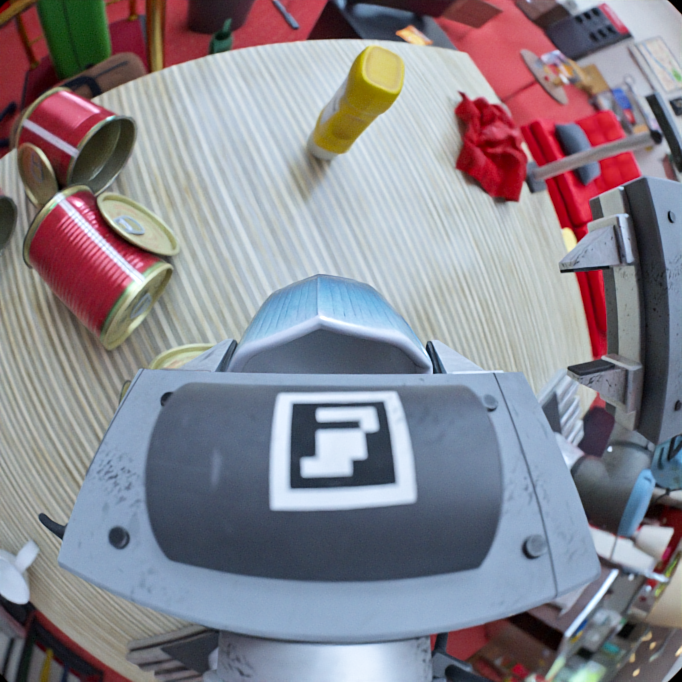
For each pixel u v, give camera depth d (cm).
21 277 20.8
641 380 11.1
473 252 40.6
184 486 5.0
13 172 18.5
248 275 30.2
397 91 19.5
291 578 5.1
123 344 25.8
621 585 82.7
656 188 8.3
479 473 5.2
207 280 28.8
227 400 6.4
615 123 109.3
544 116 192.8
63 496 22.4
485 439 5.5
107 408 25.2
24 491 20.1
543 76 113.8
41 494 21.2
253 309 30.5
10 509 18.7
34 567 18.7
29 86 47.8
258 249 30.5
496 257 42.4
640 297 11.1
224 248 29.2
